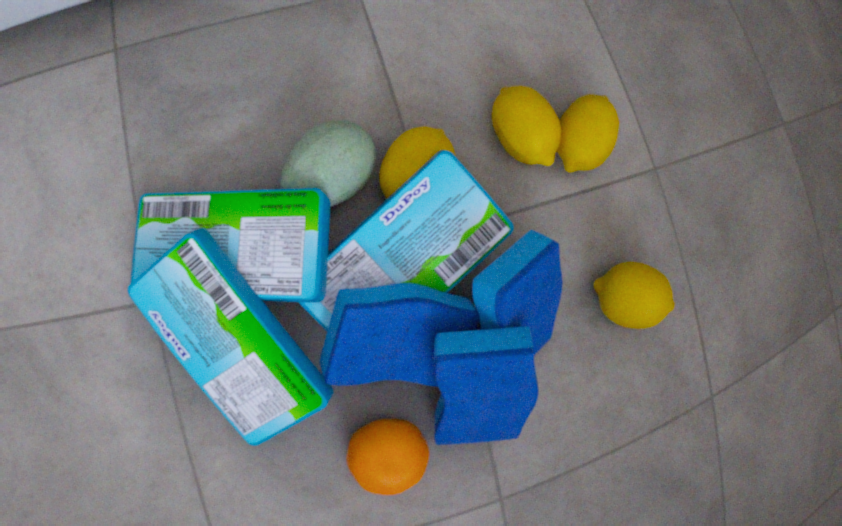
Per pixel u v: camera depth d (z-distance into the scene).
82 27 0.532
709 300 0.448
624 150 0.492
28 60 0.523
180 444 0.423
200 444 0.423
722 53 0.526
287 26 0.528
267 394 0.398
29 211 0.479
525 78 0.512
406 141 0.445
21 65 0.521
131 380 0.438
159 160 0.492
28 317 0.451
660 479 0.400
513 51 0.521
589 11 0.536
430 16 0.531
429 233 0.415
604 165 0.488
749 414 0.411
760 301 0.444
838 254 0.454
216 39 0.525
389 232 0.418
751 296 0.446
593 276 0.459
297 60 0.518
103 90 0.511
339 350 0.386
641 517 0.390
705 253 0.461
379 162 0.490
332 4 0.535
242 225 0.430
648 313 0.397
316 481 0.414
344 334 0.382
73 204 0.481
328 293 0.425
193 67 0.517
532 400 0.369
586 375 0.434
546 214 0.475
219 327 0.402
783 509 0.371
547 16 0.533
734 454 0.400
